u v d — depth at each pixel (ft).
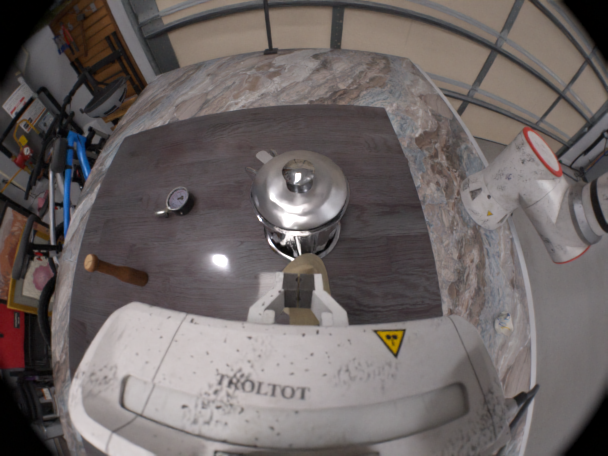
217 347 0.233
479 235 1.194
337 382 0.208
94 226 1.210
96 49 1.942
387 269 1.114
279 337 0.261
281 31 2.909
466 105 4.238
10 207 1.347
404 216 1.243
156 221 1.226
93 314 0.933
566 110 2.863
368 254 1.148
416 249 1.158
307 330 0.277
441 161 1.446
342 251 1.156
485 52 2.623
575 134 3.484
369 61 2.155
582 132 3.178
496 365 0.831
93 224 1.218
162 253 1.138
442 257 1.138
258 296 1.056
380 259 1.137
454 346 0.242
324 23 2.775
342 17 2.616
